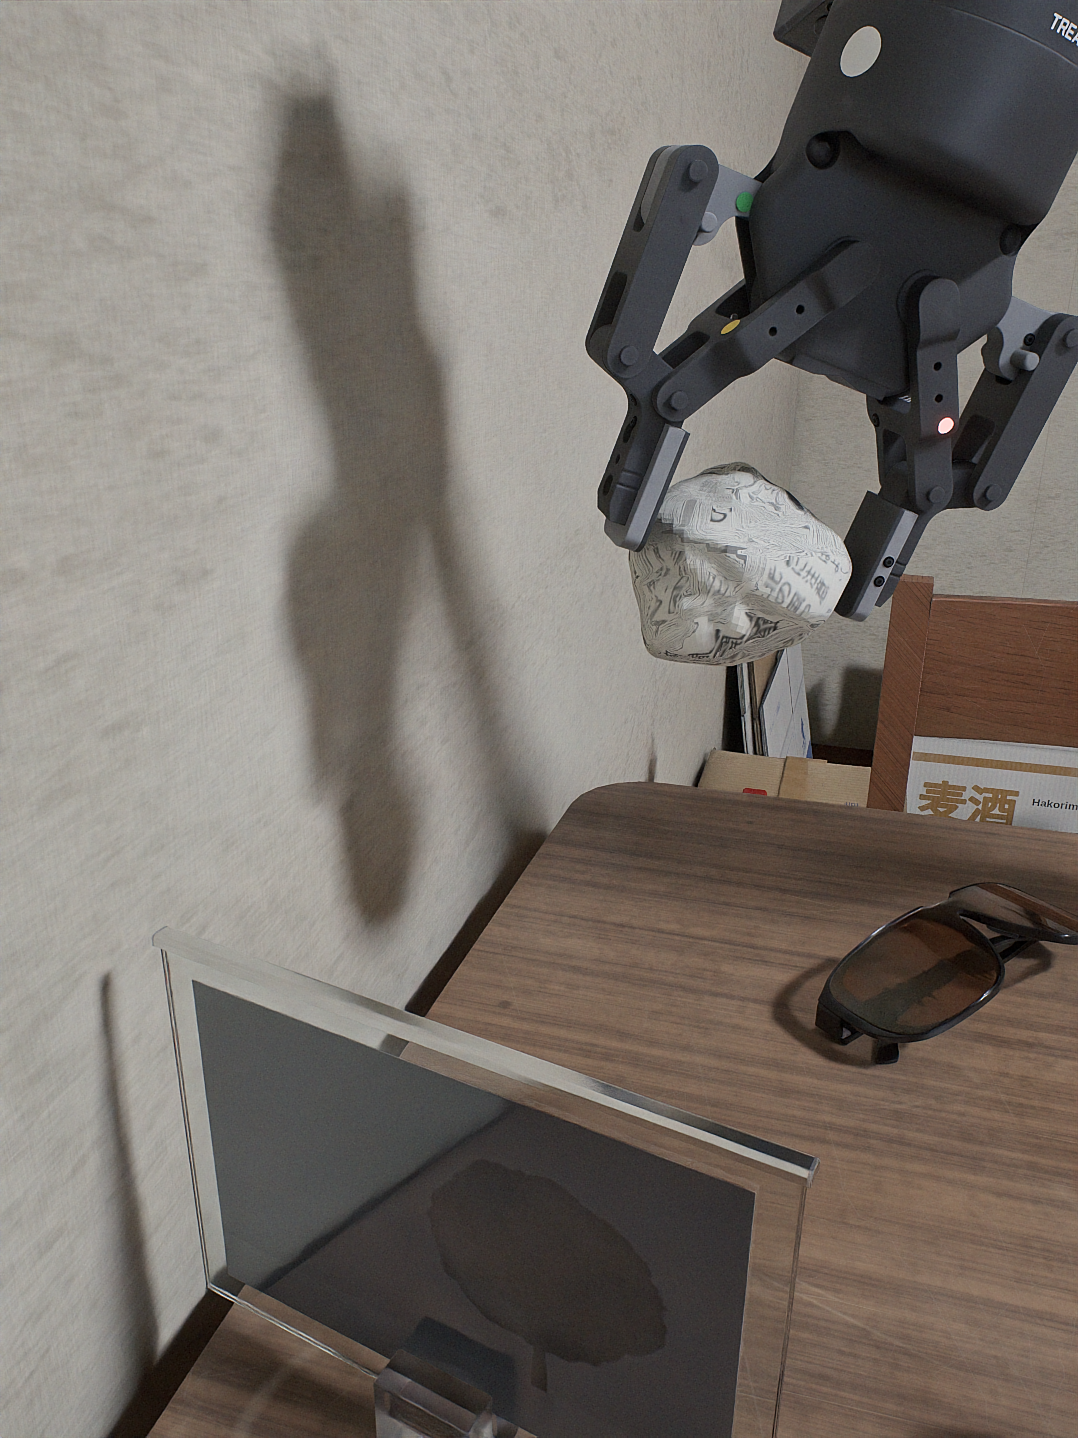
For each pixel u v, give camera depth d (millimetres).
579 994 499
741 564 338
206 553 336
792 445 2286
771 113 1430
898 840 639
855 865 612
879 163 293
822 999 465
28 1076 286
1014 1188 393
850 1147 412
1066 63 271
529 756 693
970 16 266
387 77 413
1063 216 2036
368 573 445
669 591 348
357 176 399
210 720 348
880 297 313
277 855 399
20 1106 284
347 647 434
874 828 653
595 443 763
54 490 271
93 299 277
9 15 242
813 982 509
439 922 570
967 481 348
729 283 1251
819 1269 360
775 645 355
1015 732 881
